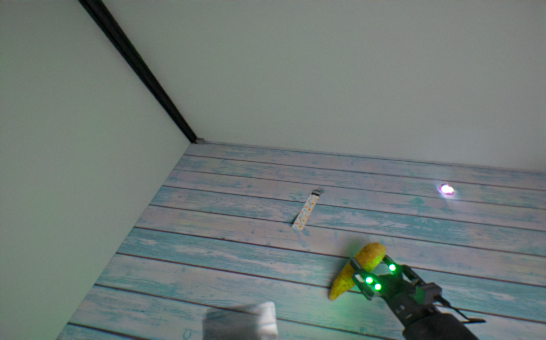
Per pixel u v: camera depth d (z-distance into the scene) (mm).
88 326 443
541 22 315
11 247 331
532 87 418
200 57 462
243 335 429
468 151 657
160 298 476
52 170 369
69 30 356
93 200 457
